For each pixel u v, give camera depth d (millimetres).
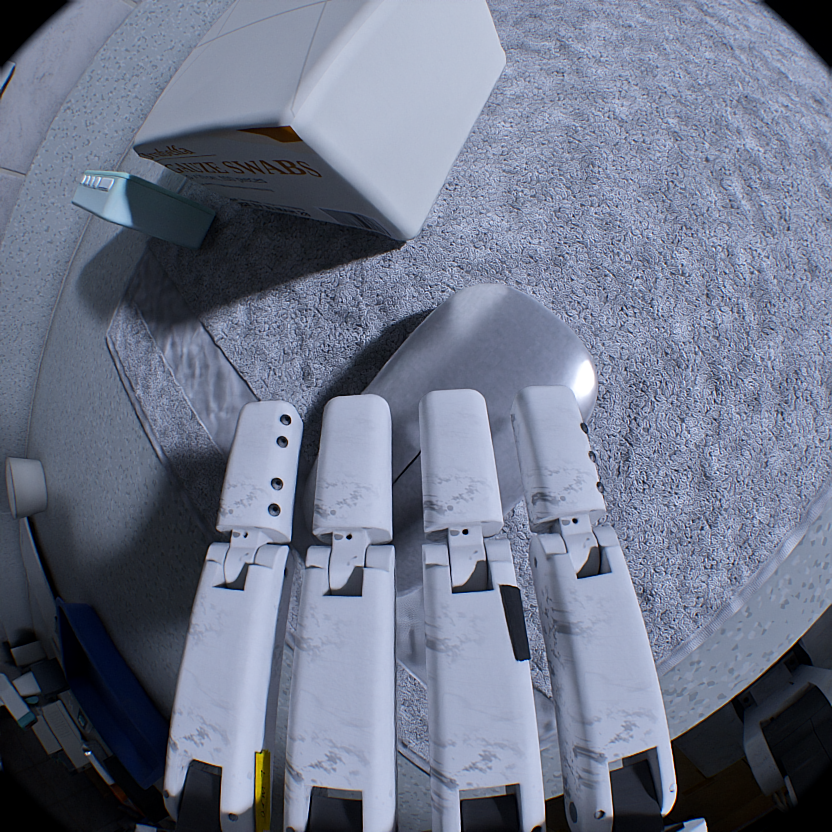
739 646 90
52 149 177
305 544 150
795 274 79
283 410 78
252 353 159
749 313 89
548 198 112
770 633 84
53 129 162
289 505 72
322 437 74
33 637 572
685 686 97
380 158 89
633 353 105
